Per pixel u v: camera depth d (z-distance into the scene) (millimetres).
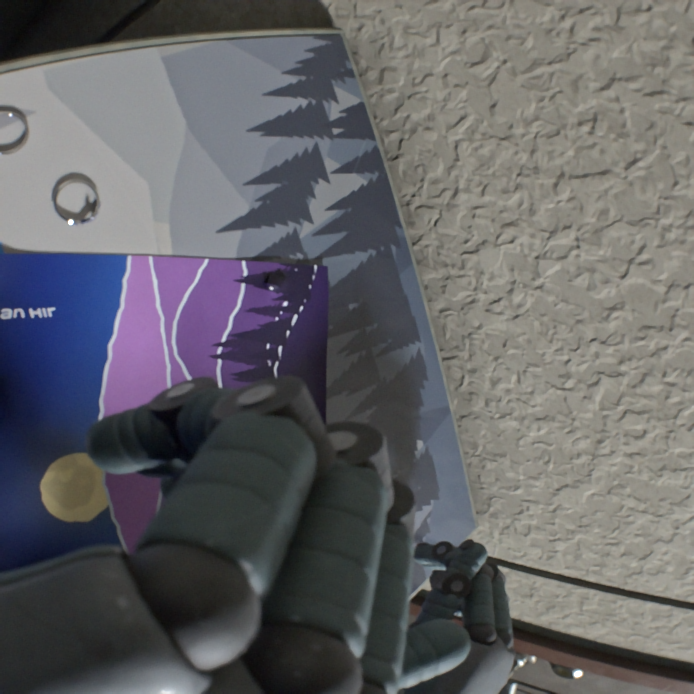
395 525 102
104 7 443
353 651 61
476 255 341
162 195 232
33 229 194
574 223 287
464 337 379
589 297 303
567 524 396
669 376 289
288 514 63
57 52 188
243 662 54
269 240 276
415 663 111
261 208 270
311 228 294
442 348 397
